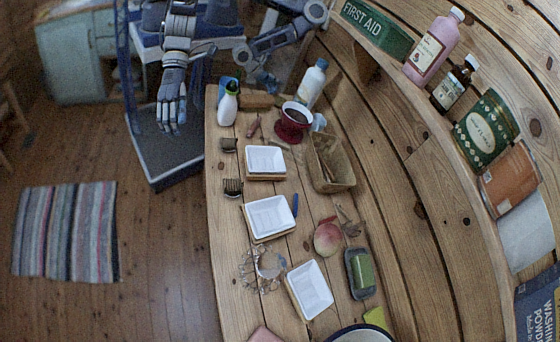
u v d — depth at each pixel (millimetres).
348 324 444
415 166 458
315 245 504
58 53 702
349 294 492
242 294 409
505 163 168
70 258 698
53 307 503
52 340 396
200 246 1088
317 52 857
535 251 112
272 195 575
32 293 441
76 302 608
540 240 105
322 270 506
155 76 1650
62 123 1024
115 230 915
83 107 1181
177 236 1066
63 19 558
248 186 562
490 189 190
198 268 1020
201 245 1094
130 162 1161
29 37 581
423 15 360
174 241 1043
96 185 975
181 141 1188
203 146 1230
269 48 663
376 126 581
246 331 368
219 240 456
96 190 962
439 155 390
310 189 637
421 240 433
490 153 207
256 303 409
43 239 633
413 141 460
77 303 609
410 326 419
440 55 283
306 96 742
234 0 639
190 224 1131
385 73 526
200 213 1190
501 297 136
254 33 1671
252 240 485
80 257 736
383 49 400
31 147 789
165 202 1135
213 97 702
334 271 516
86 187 935
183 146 1174
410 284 448
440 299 352
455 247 339
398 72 330
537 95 133
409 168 476
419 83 345
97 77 1037
